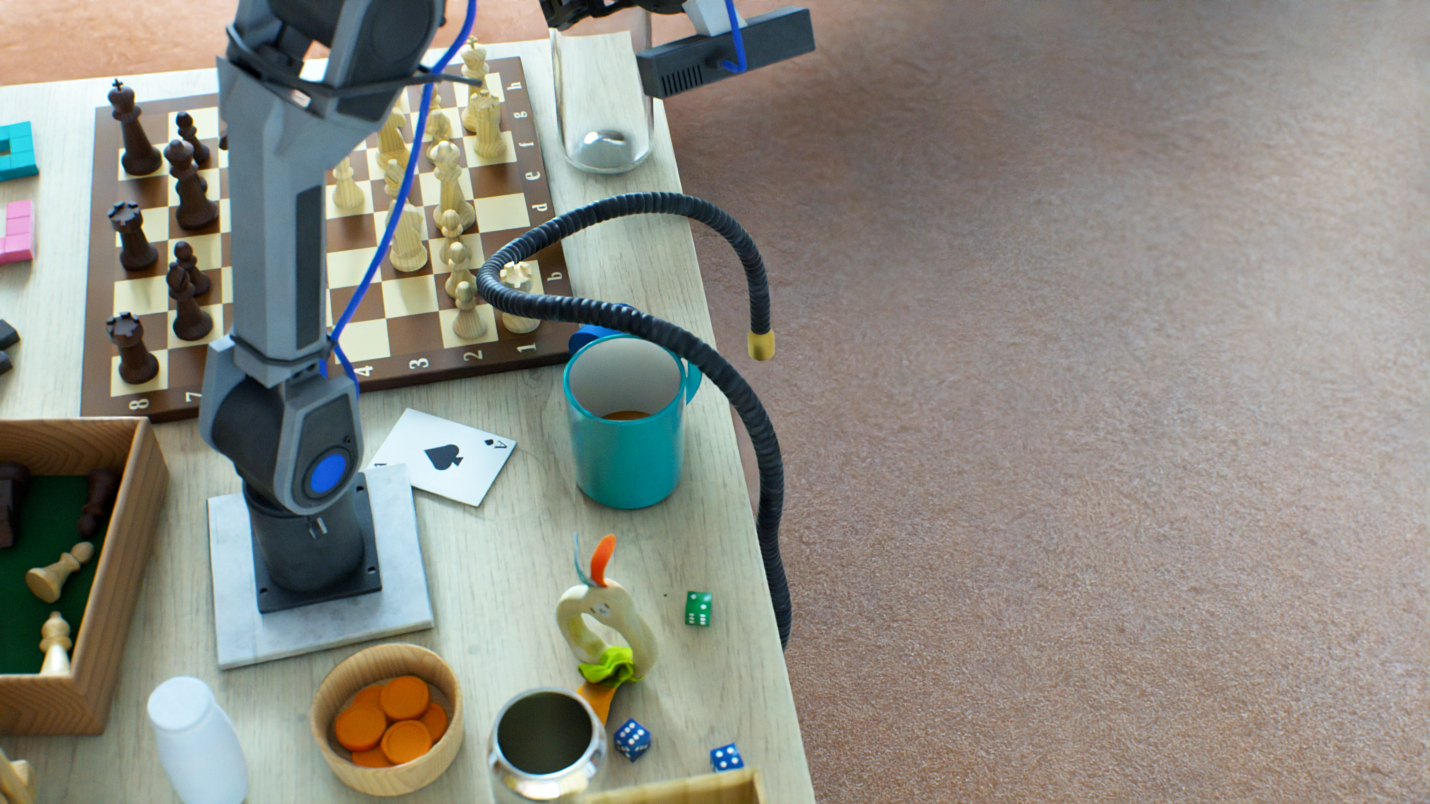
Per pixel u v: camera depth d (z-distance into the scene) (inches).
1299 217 97.26
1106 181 99.20
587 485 45.06
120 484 44.74
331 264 50.85
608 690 40.57
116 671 41.55
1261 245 95.64
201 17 109.12
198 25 108.54
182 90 57.17
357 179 53.44
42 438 44.47
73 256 51.71
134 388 47.43
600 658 41.56
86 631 39.72
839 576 79.99
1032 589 79.62
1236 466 84.78
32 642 42.01
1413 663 77.06
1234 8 110.77
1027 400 87.64
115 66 105.64
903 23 109.37
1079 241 95.70
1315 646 77.64
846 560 80.62
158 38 107.59
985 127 102.40
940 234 95.99
